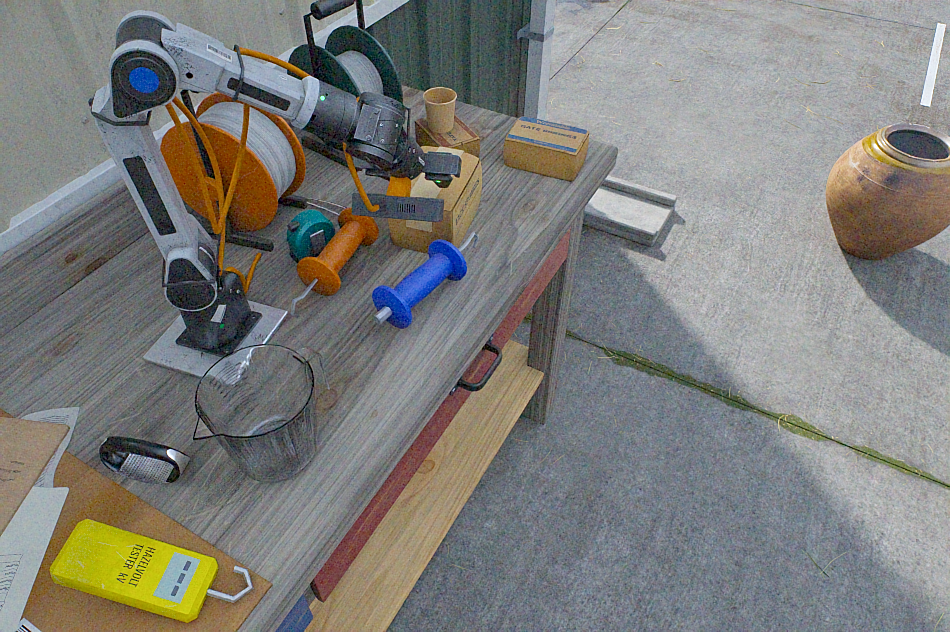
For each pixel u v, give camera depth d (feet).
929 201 6.804
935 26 12.023
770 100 10.267
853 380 6.562
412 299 3.181
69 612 2.322
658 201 8.347
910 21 12.173
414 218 2.972
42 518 2.558
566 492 5.752
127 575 2.229
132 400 2.961
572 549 5.404
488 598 5.141
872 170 6.990
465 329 3.240
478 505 5.673
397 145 2.757
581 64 11.108
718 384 6.538
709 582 5.216
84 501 2.610
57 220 3.311
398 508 4.858
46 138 3.258
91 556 2.235
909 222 6.930
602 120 9.897
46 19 3.061
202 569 2.308
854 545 5.414
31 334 3.234
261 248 3.632
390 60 3.914
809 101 10.240
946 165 6.738
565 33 11.915
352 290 3.429
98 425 2.871
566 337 6.969
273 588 2.390
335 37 4.087
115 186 3.503
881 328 7.030
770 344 6.887
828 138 9.529
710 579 5.232
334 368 3.079
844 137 9.545
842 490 5.750
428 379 3.032
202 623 2.294
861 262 7.735
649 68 10.998
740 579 5.230
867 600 5.115
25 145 3.182
